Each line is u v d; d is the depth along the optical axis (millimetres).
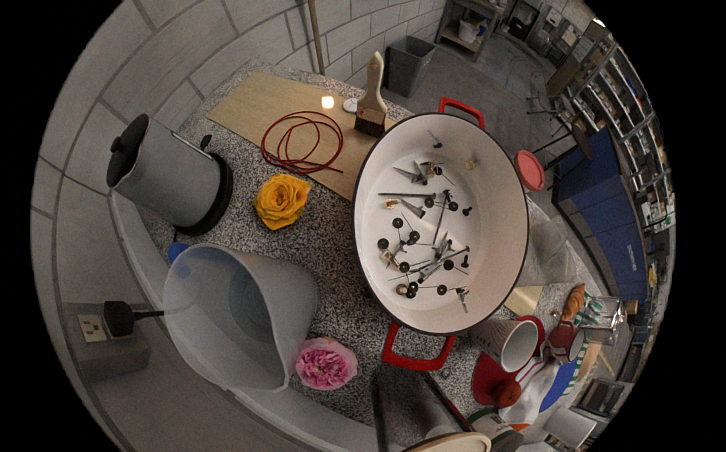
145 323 167
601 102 631
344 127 367
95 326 55
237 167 358
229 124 380
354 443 191
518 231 230
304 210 337
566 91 1207
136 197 170
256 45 428
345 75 978
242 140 372
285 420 185
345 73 963
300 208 299
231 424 135
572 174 1022
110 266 163
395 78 1321
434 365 188
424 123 265
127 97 181
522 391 237
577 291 265
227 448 93
